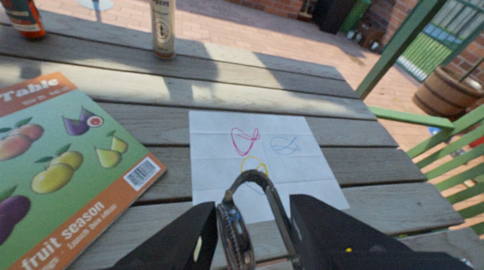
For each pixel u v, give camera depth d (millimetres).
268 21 3135
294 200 122
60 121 293
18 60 347
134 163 285
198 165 318
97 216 233
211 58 530
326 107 542
